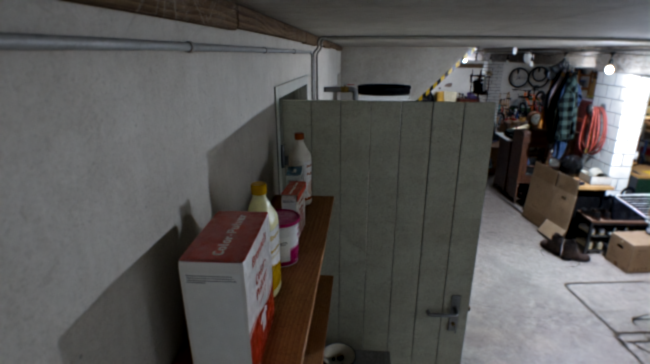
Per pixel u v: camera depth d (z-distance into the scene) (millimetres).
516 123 8135
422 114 1522
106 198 509
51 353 415
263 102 1338
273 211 862
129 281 565
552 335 3069
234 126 1034
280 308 854
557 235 4331
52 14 406
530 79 12679
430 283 1754
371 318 1854
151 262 627
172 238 699
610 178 4428
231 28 926
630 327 3131
